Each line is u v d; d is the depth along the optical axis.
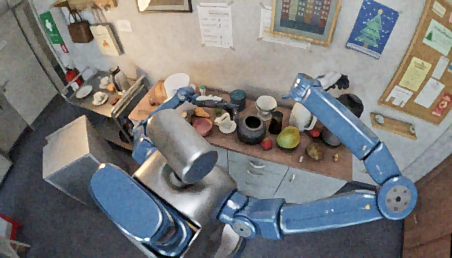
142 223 0.374
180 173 0.448
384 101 1.010
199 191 0.578
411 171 1.326
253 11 0.961
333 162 1.083
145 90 1.895
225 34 1.133
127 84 1.595
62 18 1.419
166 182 0.607
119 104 1.545
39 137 2.445
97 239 1.560
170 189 0.584
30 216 1.613
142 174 0.621
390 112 1.053
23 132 2.485
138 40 1.405
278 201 0.584
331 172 1.043
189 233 0.526
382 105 1.031
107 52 1.548
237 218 0.591
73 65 2.065
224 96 1.485
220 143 1.221
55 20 1.353
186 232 0.526
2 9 1.437
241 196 0.645
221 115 1.366
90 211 1.750
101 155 1.476
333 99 0.534
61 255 1.385
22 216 1.588
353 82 1.035
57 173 1.160
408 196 0.323
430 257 0.750
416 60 0.726
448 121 0.827
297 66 1.121
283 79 1.233
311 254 1.434
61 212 1.709
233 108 0.963
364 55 0.885
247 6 0.950
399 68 0.813
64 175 1.213
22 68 2.063
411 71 0.785
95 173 0.453
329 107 0.511
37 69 2.358
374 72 0.924
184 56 1.384
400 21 0.652
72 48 1.794
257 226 0.570
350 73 1.003
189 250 0.504
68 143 1.297
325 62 1.024
